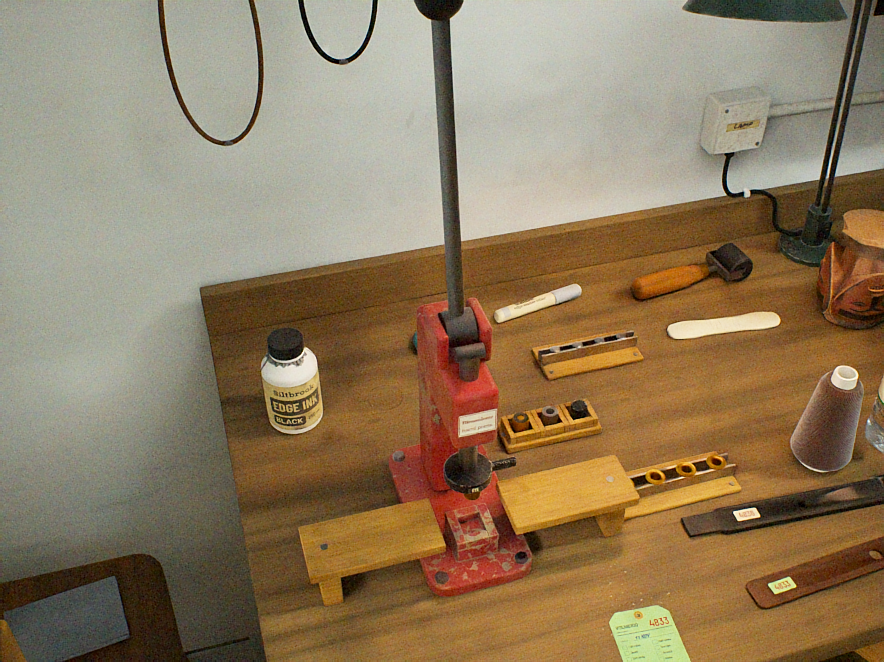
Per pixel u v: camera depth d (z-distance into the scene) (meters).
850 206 1.490
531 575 1.007
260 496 1.091
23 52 1.046
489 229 1.371
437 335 0.874
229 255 1.277
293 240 1.291
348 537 0.969
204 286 1.271
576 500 1.002
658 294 1.350
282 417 1.145
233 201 1.230
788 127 1.410
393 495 1.090
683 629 0.956
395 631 0.957
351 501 1.084
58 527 1.486
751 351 1.270
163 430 1.427
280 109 1.172
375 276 1.317
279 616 0.971
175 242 1.242
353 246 1.323
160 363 1.352
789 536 1.041
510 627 0.960
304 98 1.172
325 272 1.292
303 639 0.951
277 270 1.312
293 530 1.054
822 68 1.361
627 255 1.422
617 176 1.377
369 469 1.120
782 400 1.200
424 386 1.002
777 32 1.304
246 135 1.180
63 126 1.109
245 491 1.096
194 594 1.671
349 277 1.306
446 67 0.775
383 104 1.206
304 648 0.944
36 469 1.405
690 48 1.281
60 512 1.469
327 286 1.304
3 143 1.101
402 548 0.958
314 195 1.258
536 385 1.225
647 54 1.268
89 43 1.060
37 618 1.351
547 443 1.144
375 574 1.009
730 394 1.209
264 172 1.217
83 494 1.460
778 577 0.996
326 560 0.947
